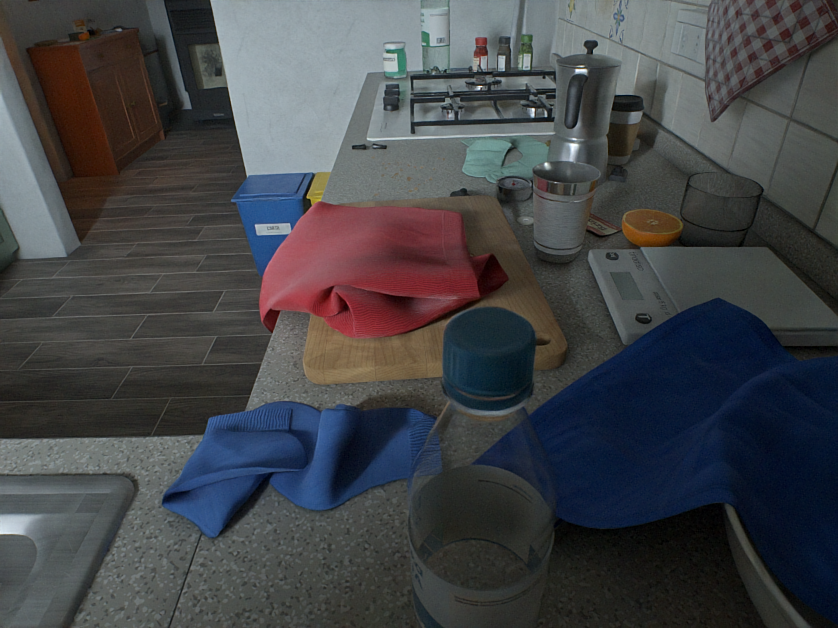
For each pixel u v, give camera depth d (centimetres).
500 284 54.4
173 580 33.3
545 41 186.5
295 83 229.5
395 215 70.1
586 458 37.8
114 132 373.3
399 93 139.2
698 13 76.7
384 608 31.5
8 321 224.4
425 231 65.8
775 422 29.8
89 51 344.5
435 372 48.1
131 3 461.6
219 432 42.1
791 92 63.1
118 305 232.1
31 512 37.4
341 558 34.3
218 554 34.7
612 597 31.5
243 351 202.0
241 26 216.9
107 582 33.2
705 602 31.0
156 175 373.5
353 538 35.4
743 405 30.0
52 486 39.1
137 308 229.5
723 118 78.0
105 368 195.9
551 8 176.0
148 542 35.5
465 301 52.4
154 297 236.6
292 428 43.6
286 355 52.0
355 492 38.1
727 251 61.5
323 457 37.7
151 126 428.0
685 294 54.2
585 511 32.5
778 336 49.2
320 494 36.9
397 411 44.1
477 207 75.6
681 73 89.9
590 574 32.8
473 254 61.6
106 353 203.6
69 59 335.7
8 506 37.8
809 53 59.9
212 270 255.4
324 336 51.3
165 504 36.8
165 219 308.3
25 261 270.8
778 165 66.3
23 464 41.4
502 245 65.7
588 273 63.0
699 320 49.8
